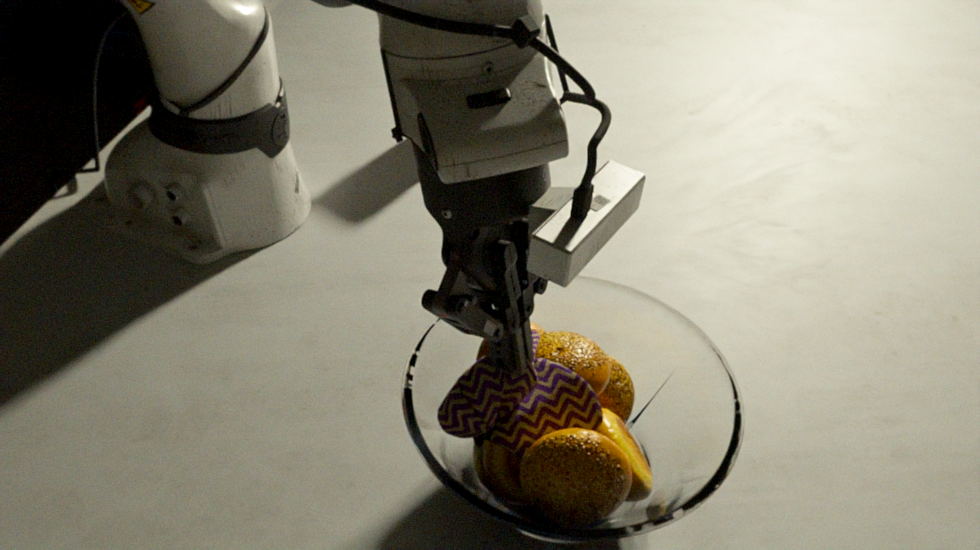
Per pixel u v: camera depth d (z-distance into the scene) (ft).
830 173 3.344
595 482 1.888
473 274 1.669
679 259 2.939
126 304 2.683
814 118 3.631
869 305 2.809
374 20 4.120
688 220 3.096
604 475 1.891
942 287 2.887
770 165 3.367
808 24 4.267
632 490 2.026
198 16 2.378
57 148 7.940
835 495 2.273
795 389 2.535
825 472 2.325
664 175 3.291
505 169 1.370
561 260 1.487
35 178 7.612
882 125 3.612
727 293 2.825
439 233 2.990
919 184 3.313
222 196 2.746
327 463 2.285
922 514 2.241
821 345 2.670
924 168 3.393
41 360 2.505
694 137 3.491
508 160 1.359
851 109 3.696
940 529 2.211
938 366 2.624
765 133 3.532
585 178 1.490
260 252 2.883
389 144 3.371
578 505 1.907
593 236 1.531
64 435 2.318
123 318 2.639
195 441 2.320
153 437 2.324
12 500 2.168
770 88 3.798
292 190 2.929
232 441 2.324
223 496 2.200
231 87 2.561
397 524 2.161
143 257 2.843
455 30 1.369
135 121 3.437
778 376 2.570
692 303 2.784
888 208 3.194
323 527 2.147
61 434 2.320
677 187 3.239
